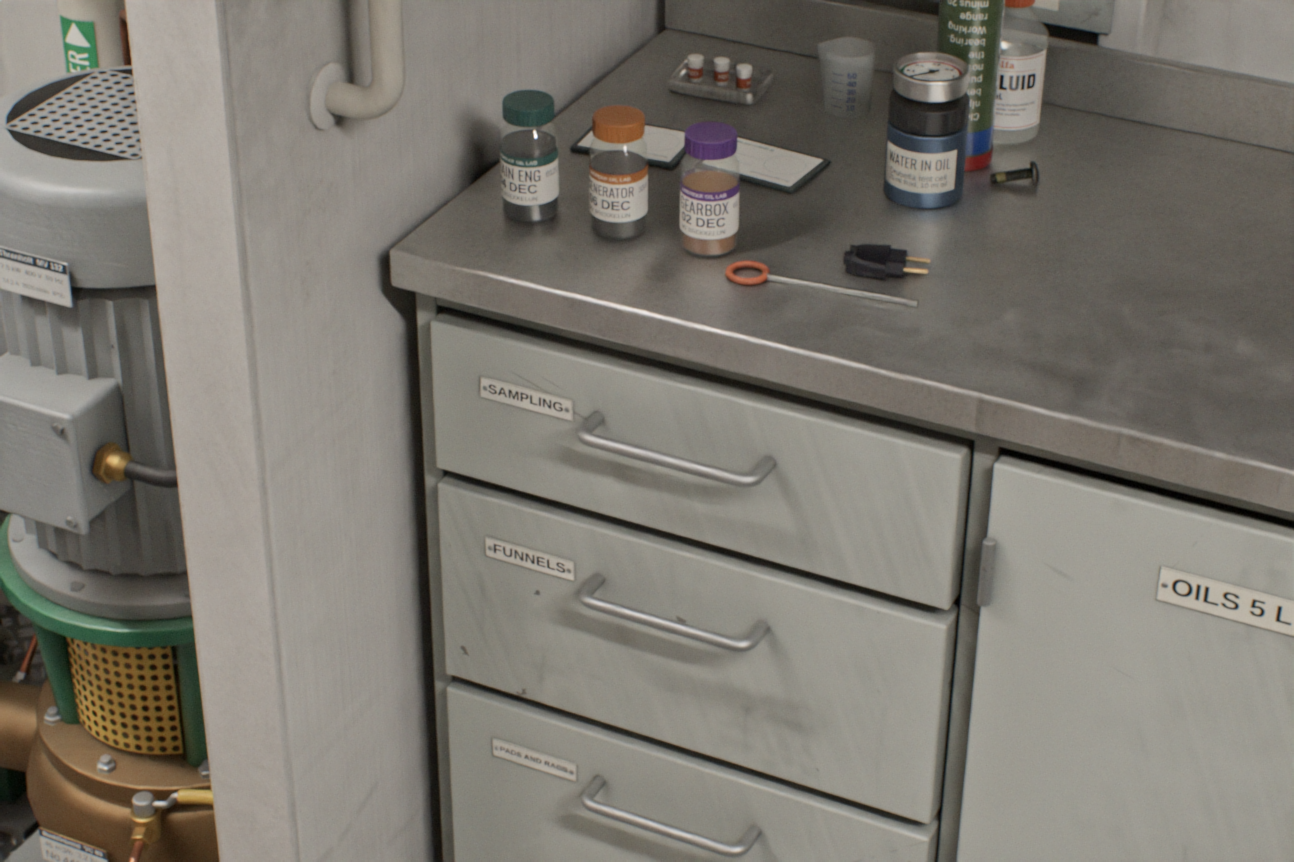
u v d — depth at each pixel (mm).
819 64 2361
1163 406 1848
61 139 2151
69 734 2479
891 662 2035
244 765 2170
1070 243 2062
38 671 3034
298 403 2015
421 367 2130
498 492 2151
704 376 2005
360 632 2209
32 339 2196
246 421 1968
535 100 2047
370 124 2011
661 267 2021
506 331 2063
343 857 2286
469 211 2101
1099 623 1926
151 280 2141
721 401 1984
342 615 2171
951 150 2087
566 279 2003
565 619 2172
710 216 2013
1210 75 2206
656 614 2123
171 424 2228
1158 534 1864
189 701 2384
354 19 1950
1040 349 1916
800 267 2023
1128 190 2145
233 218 1871
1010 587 1947
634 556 2102
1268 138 2211
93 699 2430
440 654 2287
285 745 2137
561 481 2098
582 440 2015
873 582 2004
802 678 2085
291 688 2120
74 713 2483
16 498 2211
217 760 2183
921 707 2044
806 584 2041
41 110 2201
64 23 2396
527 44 2223
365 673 2236
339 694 2201
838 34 2349
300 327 1989
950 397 1872
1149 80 2234
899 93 2075
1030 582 1936
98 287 2137
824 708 2090
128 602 2301
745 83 2291
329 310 2024
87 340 2172
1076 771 2005
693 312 1960
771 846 2194
